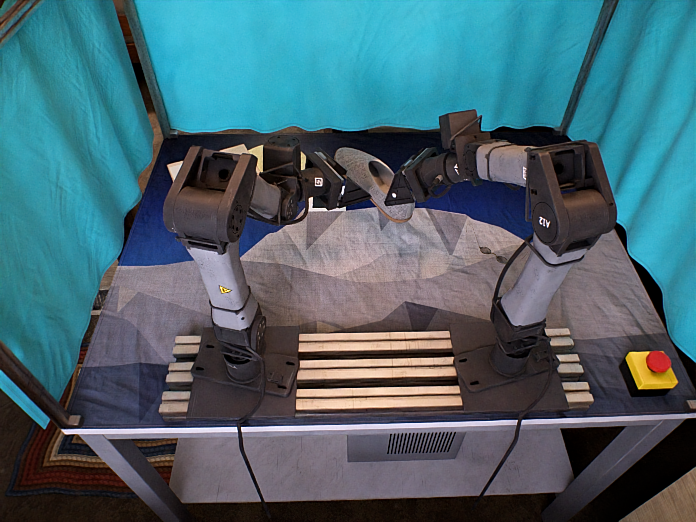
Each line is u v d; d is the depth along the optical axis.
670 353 1.021
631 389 0.953
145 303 1.090
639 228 1.163
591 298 1.111
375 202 1.119
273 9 1.264
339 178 0.977
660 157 1.112
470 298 1.108
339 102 1.447
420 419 0.925
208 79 1.386
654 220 1.112
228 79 1.395
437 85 1.420
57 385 0.929
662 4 1.060
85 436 0.951
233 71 1.376
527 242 0.718
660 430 1.015
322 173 0.990
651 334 1.051
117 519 1.592
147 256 1.178
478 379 0.917
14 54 0.802
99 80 1.129
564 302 1.104
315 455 1.502
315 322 1.063
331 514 1.613
